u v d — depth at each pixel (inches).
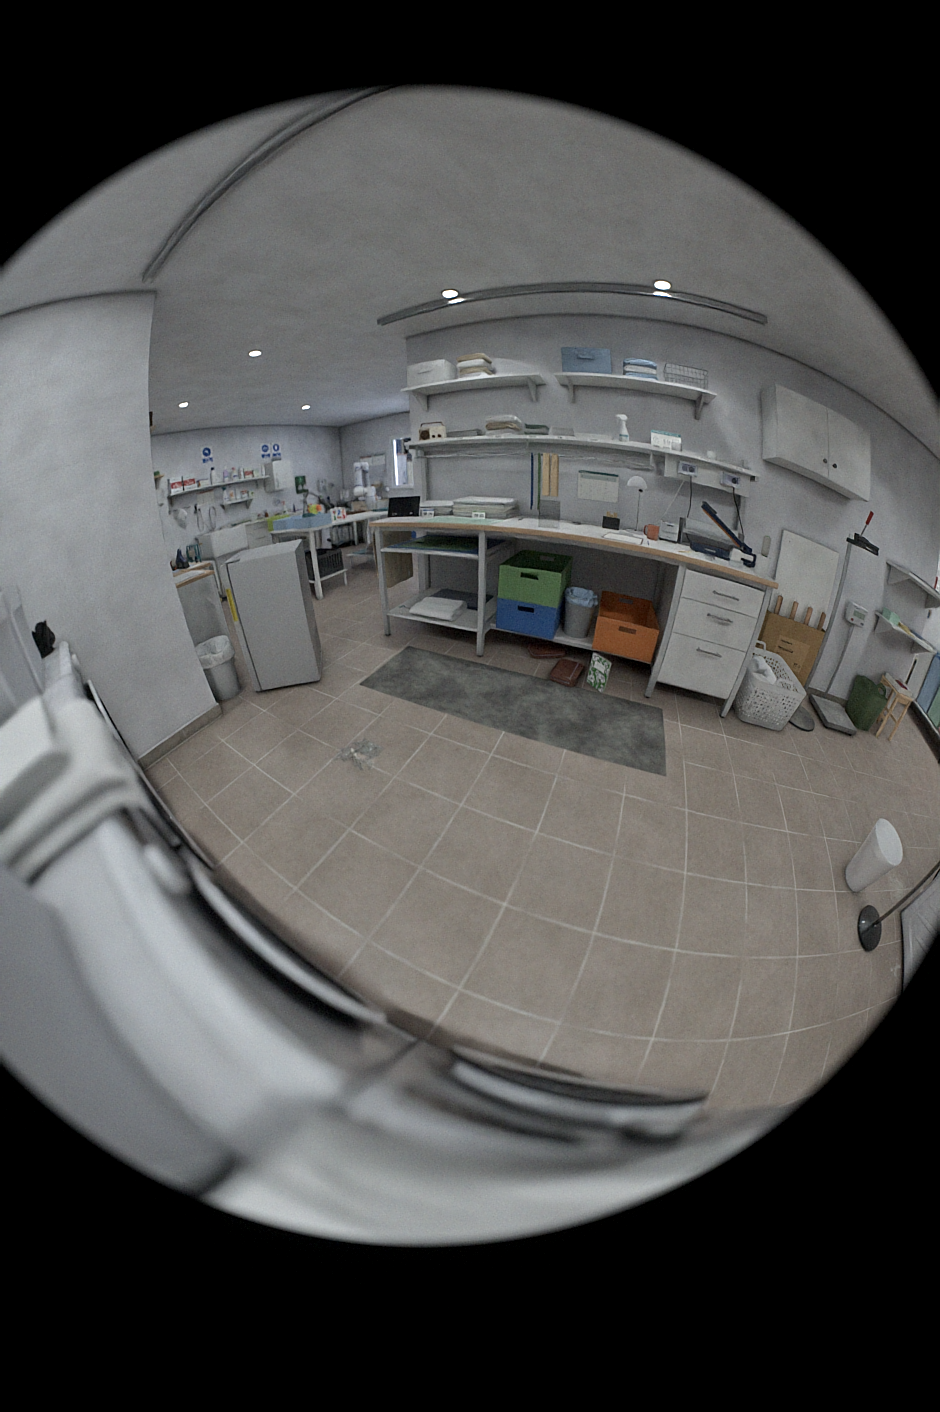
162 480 129.34
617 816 44.76
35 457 21.01
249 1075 3.45
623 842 40.49
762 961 15.67
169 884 10.48
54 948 3.49
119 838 10.31
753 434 43.98
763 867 27.98
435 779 55.53
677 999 17.82
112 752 13.76
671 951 23.95
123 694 49.47
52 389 17.10
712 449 54.07
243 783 54.43
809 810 31.61
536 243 25.39
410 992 25.96
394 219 20.87
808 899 18.47
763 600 45.10
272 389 109.76
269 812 49.21
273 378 96.86
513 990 25.17
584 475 78.26
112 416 30.93
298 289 40.52
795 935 15.32
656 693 71.54
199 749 61.78
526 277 38.88
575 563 92.42
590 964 26.09
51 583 32.04
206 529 164.65
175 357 52.15
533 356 65.90
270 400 124.86
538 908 34.29
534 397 71.61
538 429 70.57
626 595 85.75
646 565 80.73
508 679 80.72
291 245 23.78
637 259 20.69
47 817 8.00
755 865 29.00
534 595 78.39
